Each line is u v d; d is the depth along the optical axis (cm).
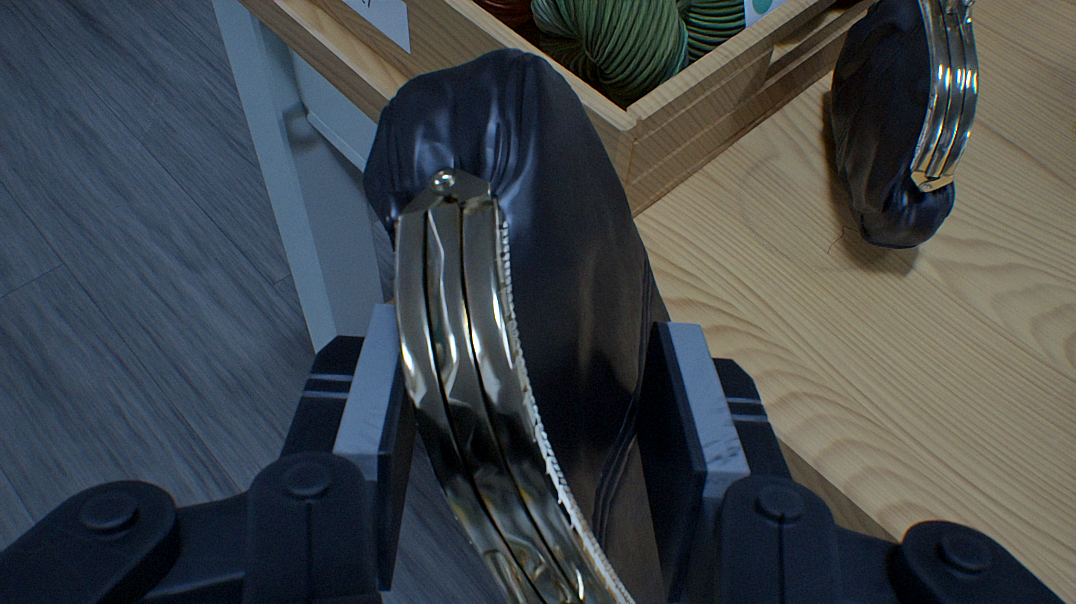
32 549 8.6
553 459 11.6
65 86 136.5
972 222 37.4
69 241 119.5
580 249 13.4
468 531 11.9
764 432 12.0
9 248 118.4
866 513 29.9
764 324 33.9
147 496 9.3
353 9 41.1
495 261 11.6
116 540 8.8
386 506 10.8
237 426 105.0
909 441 31.3
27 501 98.6
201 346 111.1
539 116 13.4
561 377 12.5
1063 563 29.0
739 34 34.4
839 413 31.9
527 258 12.4
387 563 11.2
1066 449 31.4
